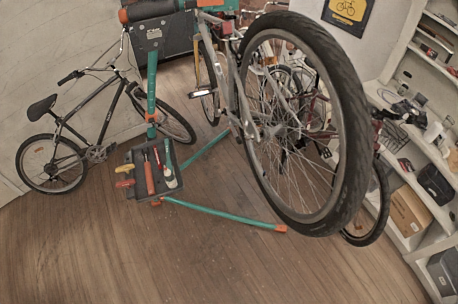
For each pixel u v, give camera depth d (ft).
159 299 3.646
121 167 2.546
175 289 3.801
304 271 4.107
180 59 9.298
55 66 3.211
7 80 2.508
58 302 3.181
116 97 4.074
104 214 4.642
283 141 1.993
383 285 3.799
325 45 0.917
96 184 5.125
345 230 4.254
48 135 3.588
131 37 7.056
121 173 5.377
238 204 5.017
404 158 3.823
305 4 5.170
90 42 3.377
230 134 6.338
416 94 3.587
